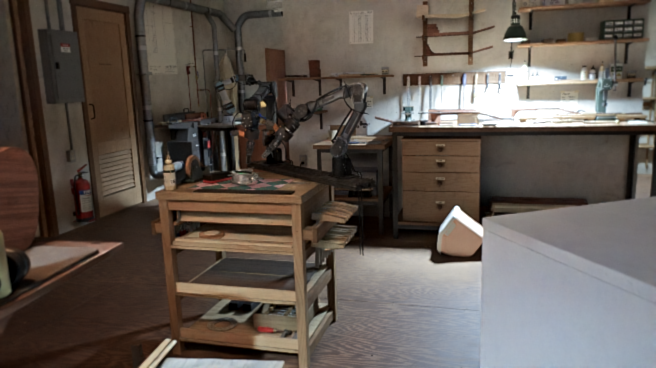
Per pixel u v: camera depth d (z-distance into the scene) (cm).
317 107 241.9
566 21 432.0
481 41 451.9
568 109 443.7
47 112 463.6
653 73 642.9
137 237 461.6
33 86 447.9
